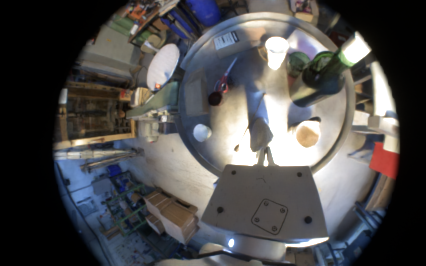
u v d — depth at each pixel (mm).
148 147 1953
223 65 417
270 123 397
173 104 523
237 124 448
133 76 1935
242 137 446
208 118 492
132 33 689
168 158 1728
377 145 348
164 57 814
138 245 1801
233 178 114
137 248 1687
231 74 414
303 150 365
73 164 1616
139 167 2354
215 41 338
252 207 78
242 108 428
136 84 1888
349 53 61
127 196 3927
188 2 535
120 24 625
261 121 345
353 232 680
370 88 371
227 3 815
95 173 2642
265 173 108
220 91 447
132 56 1399
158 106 663
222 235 1654
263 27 304
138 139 2108
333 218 864
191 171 1568
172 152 1657
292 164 391
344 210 787
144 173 2279
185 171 1619
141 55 1592
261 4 677
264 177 103
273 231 56
